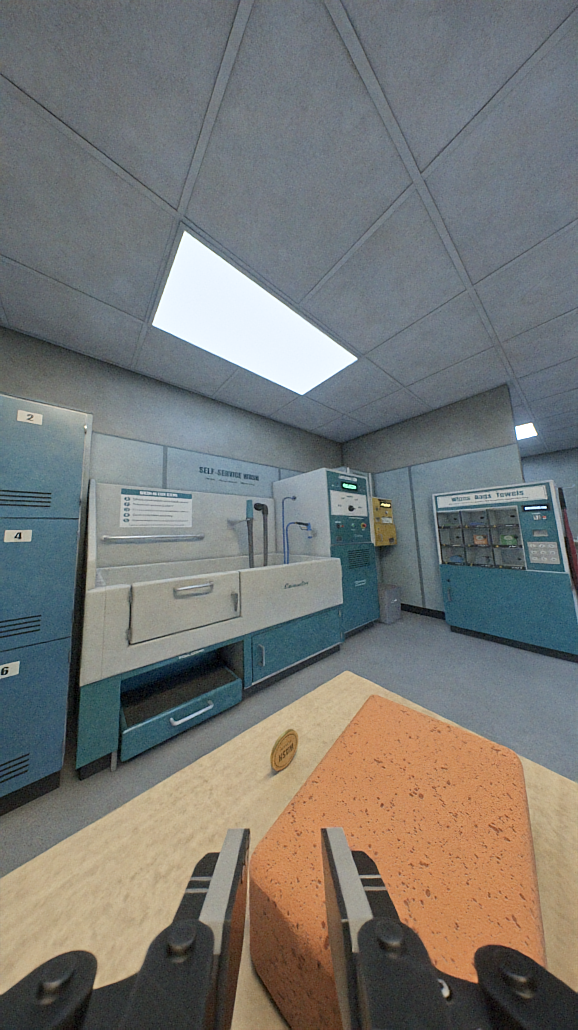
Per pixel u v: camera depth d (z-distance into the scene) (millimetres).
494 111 714
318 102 693
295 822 105
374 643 1845
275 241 1020
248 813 139
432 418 2471
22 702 769
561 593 1542
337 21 581
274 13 573
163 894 108
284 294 1243
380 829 102
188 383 1962
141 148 768
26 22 577
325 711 217
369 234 1000
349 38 601
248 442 2368
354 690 245
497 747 139
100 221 944
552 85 674
